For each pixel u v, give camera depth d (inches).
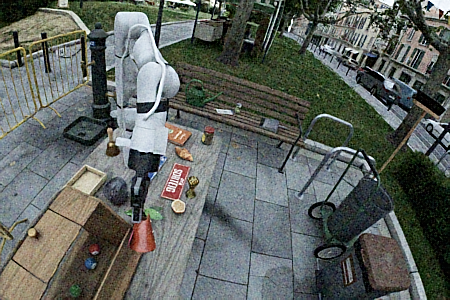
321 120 159.36
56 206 15.09
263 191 85.95
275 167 100.90
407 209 94.32
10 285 8.58
